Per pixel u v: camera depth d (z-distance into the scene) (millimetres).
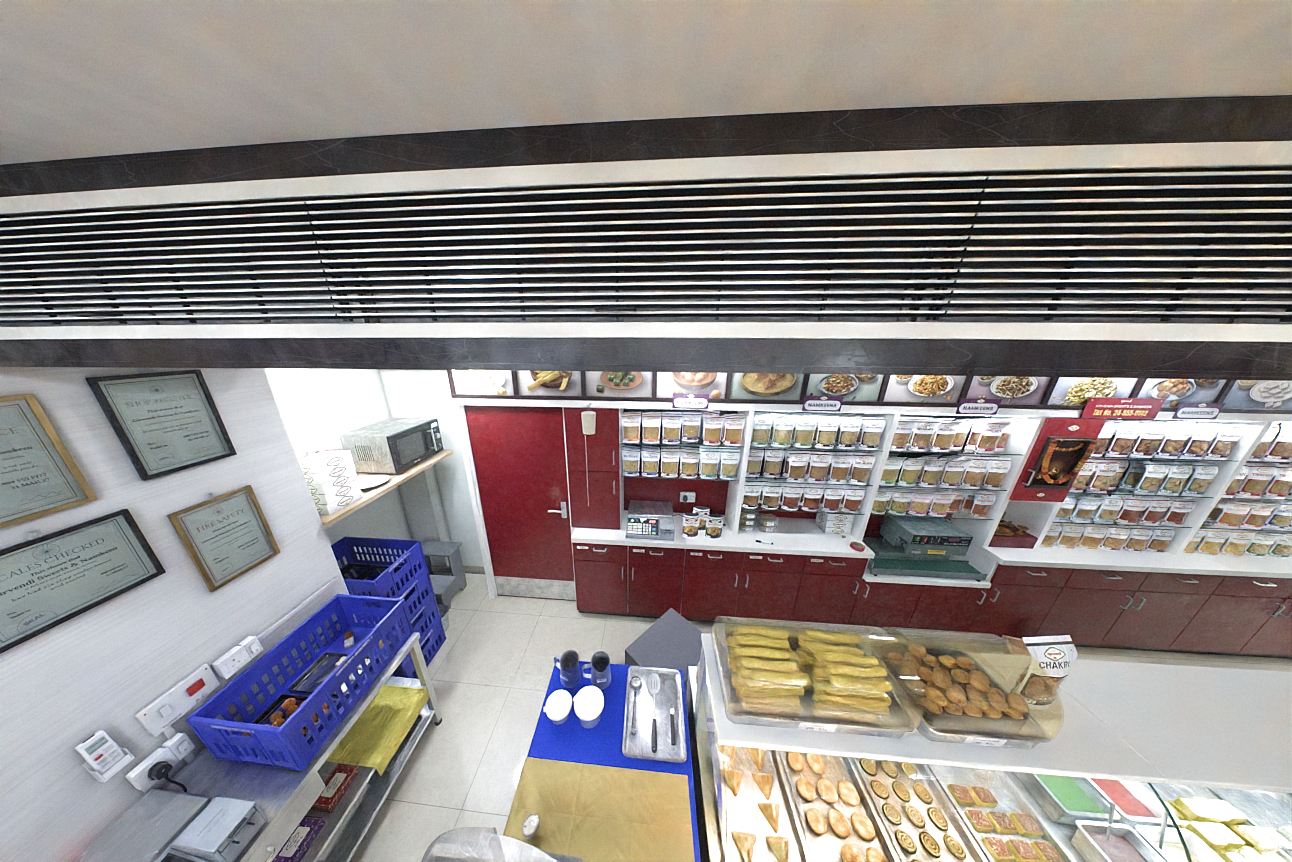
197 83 342
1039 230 415
